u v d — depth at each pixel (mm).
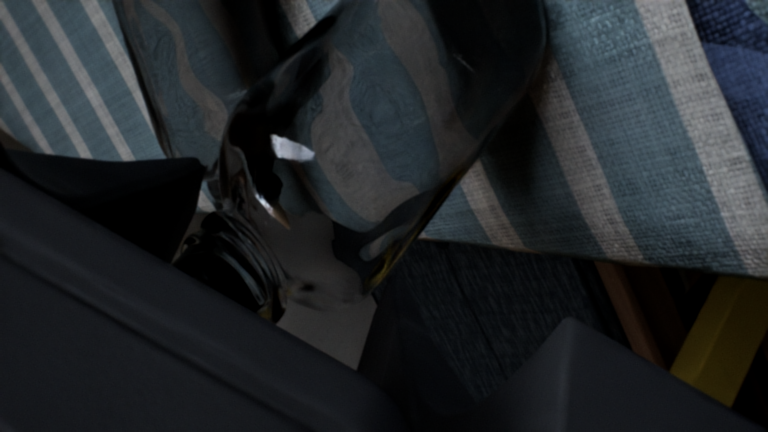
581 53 206
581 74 208
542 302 914
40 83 399
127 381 52
